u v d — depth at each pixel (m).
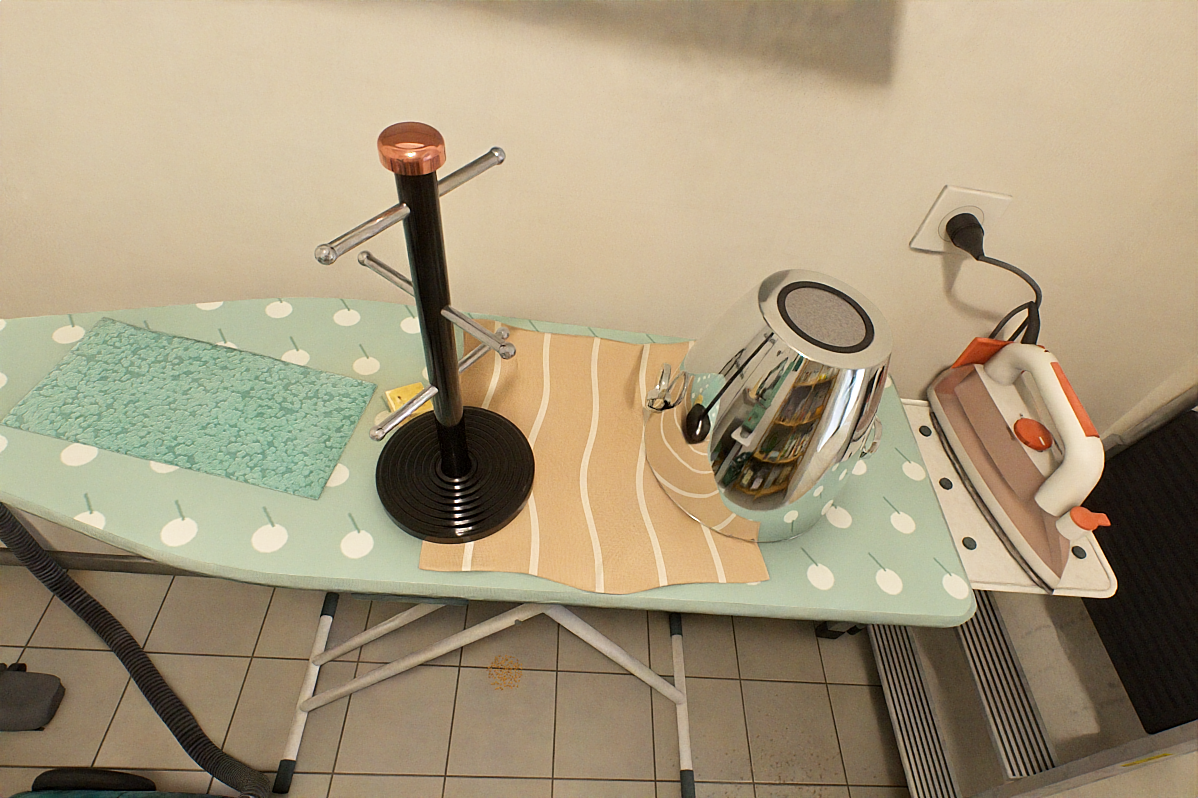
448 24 0.629
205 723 1.272
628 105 0.690
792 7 0.622
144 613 1.376
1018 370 0.818
